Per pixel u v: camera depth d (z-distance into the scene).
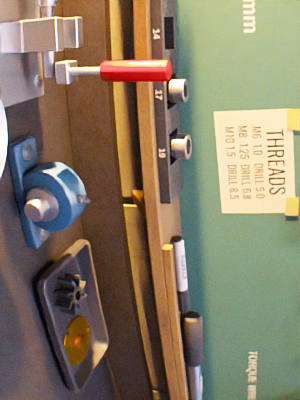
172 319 0.544
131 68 0.422
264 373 0.647
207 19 0.561
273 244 0.599
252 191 0.590
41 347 0.475
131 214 0.655
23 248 0.471
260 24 0.551
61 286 0.541
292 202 0.582
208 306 0.638
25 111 0.493
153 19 0.487
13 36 0.419
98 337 0.626
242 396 0.666
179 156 0.528
